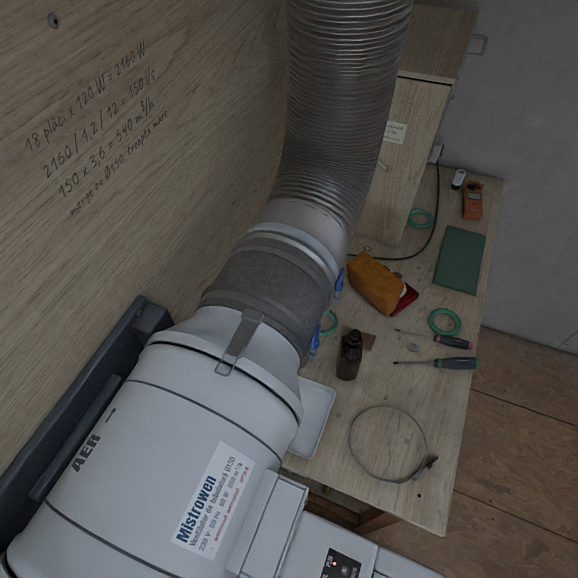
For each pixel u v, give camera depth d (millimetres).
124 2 319
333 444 861
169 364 384
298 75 482
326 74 458
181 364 380
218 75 476
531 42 1025
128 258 428
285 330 448
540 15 978
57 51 280
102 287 403
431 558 1439
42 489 380
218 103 496
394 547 1462
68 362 391
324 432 876
